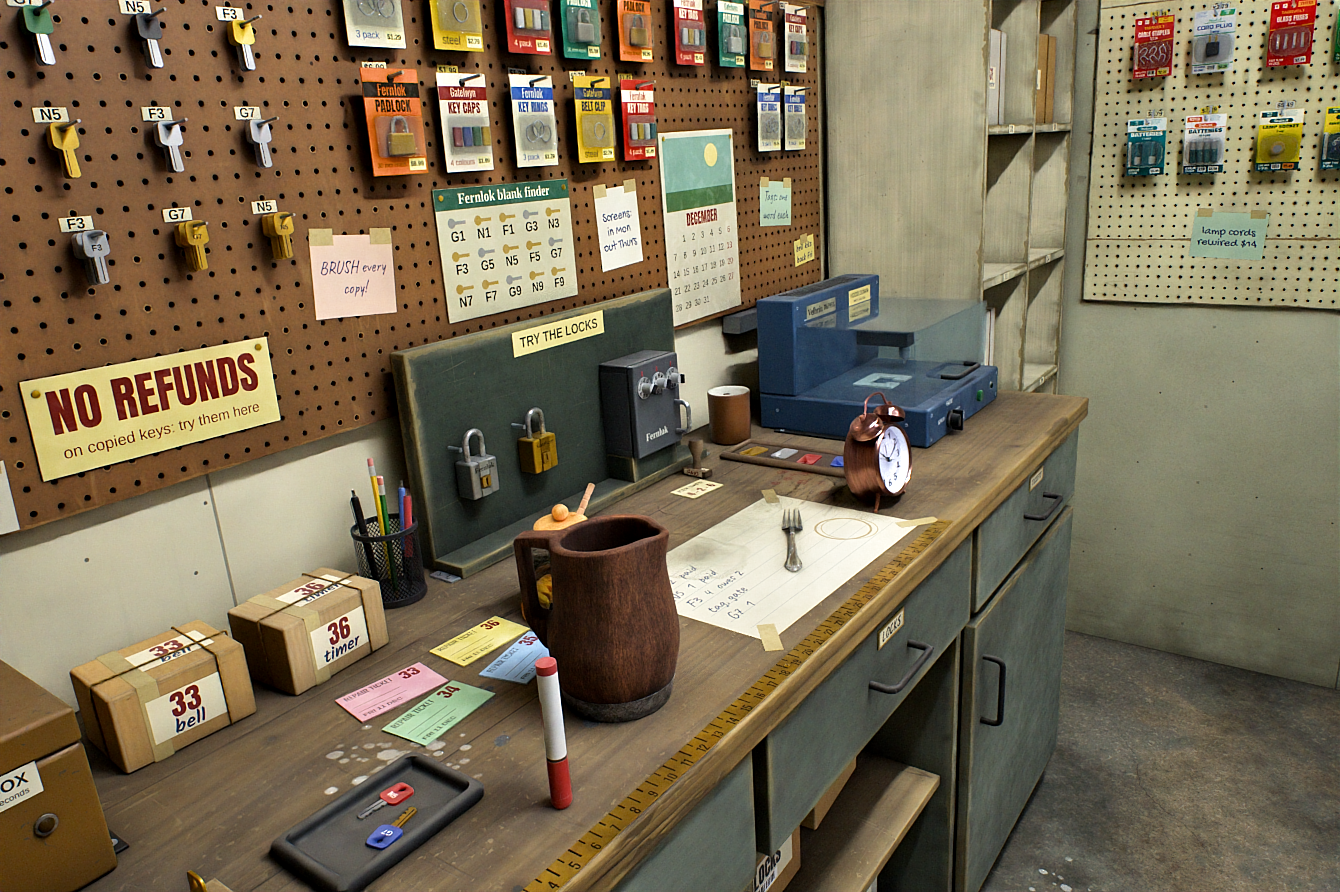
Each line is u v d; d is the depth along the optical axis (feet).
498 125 4.387
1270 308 7.542
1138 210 7.866
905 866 5.489
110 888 2.389
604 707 2.932
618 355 5.027
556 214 4.757
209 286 3.383
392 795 2.651
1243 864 6.195
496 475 4.260
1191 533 8.367
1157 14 7.400
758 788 3.209
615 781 2.684
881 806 4.959
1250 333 7.673
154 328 3.246
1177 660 8.635
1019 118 7.145
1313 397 7.533
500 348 4.330
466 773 2.764
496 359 4.319
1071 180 8.157
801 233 6.828
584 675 2.889
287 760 2.882
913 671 3.853
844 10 6.605
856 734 3.748
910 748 5.240
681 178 5.564
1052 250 8.124
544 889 2.293
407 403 3.969
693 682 3.165
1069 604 9.215
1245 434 7.897
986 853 5.667
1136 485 8.535
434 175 4.127
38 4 2.838
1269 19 6.989
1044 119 7.789
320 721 3.080
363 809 2.614
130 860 2.487
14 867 2.245
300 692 3.240
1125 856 6.342
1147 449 8.394
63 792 2.317
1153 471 8.415
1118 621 8.973
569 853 2.408
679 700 3.066
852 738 3.720
